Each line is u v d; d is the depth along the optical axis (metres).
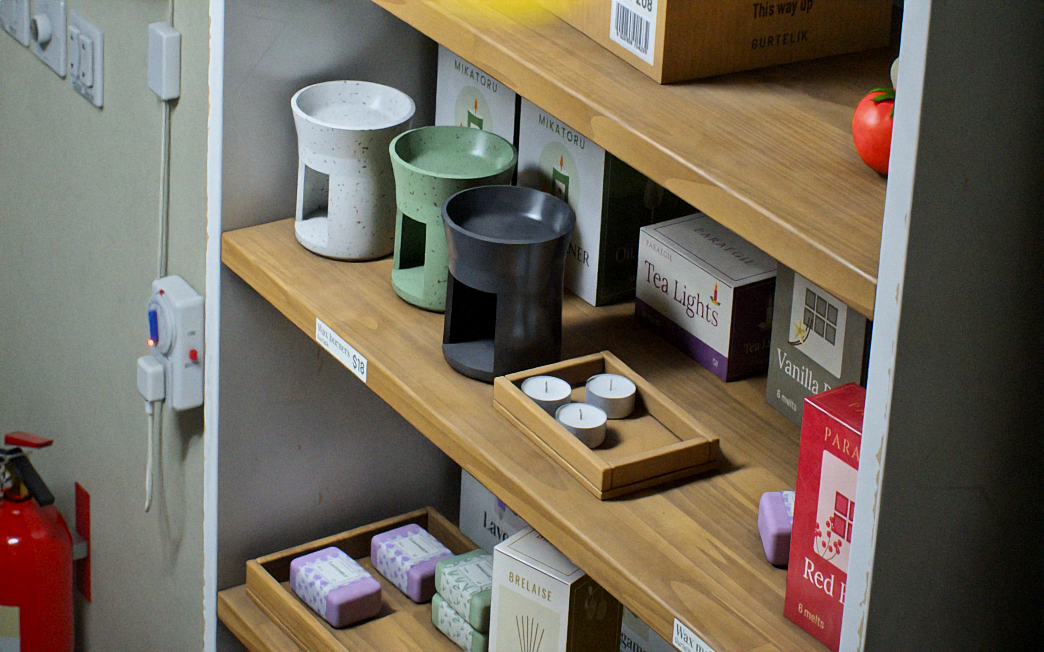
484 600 2.272
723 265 2.091
